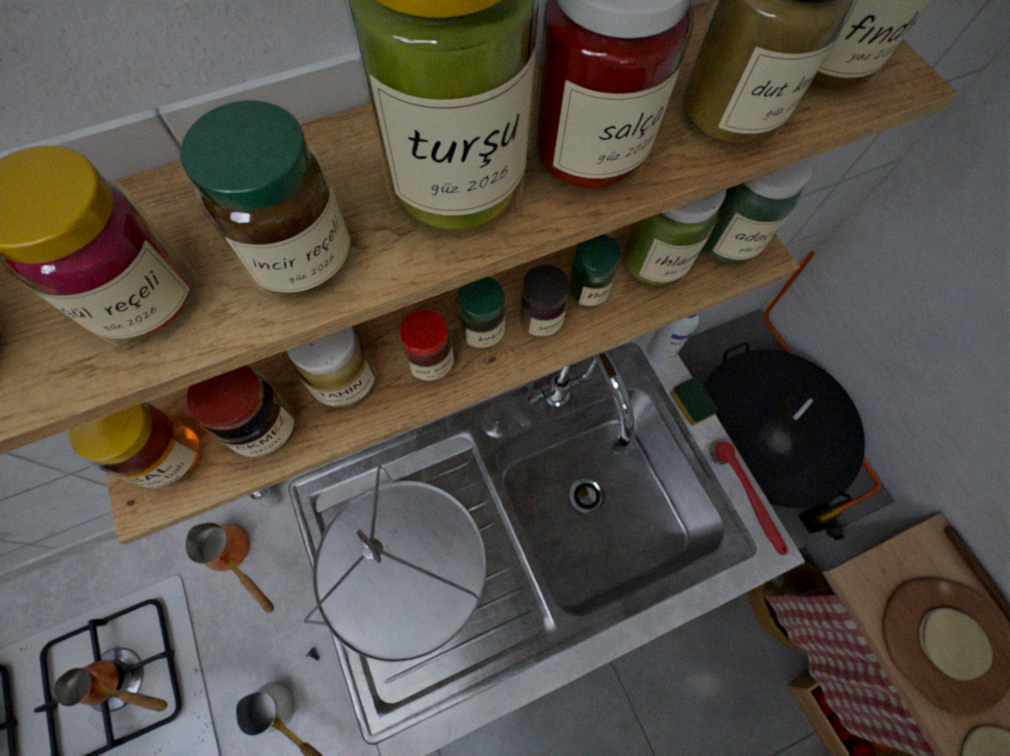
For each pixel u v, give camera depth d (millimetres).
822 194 1099
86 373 395
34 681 1018
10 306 415
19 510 878
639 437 1371
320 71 458
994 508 1202
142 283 359
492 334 677
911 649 1197
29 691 1012
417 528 1132
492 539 1134
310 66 457
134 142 445
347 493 1160
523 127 379
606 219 453
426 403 687
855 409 1428
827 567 1842
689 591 1099
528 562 1112
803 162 647
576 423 1315
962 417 1193
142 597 1074
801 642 1524
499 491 1165
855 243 1280
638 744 1753
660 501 1334
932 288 1148
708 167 475
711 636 1873
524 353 715
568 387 1172
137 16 380
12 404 386
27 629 1055
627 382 1262
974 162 989
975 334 1101
